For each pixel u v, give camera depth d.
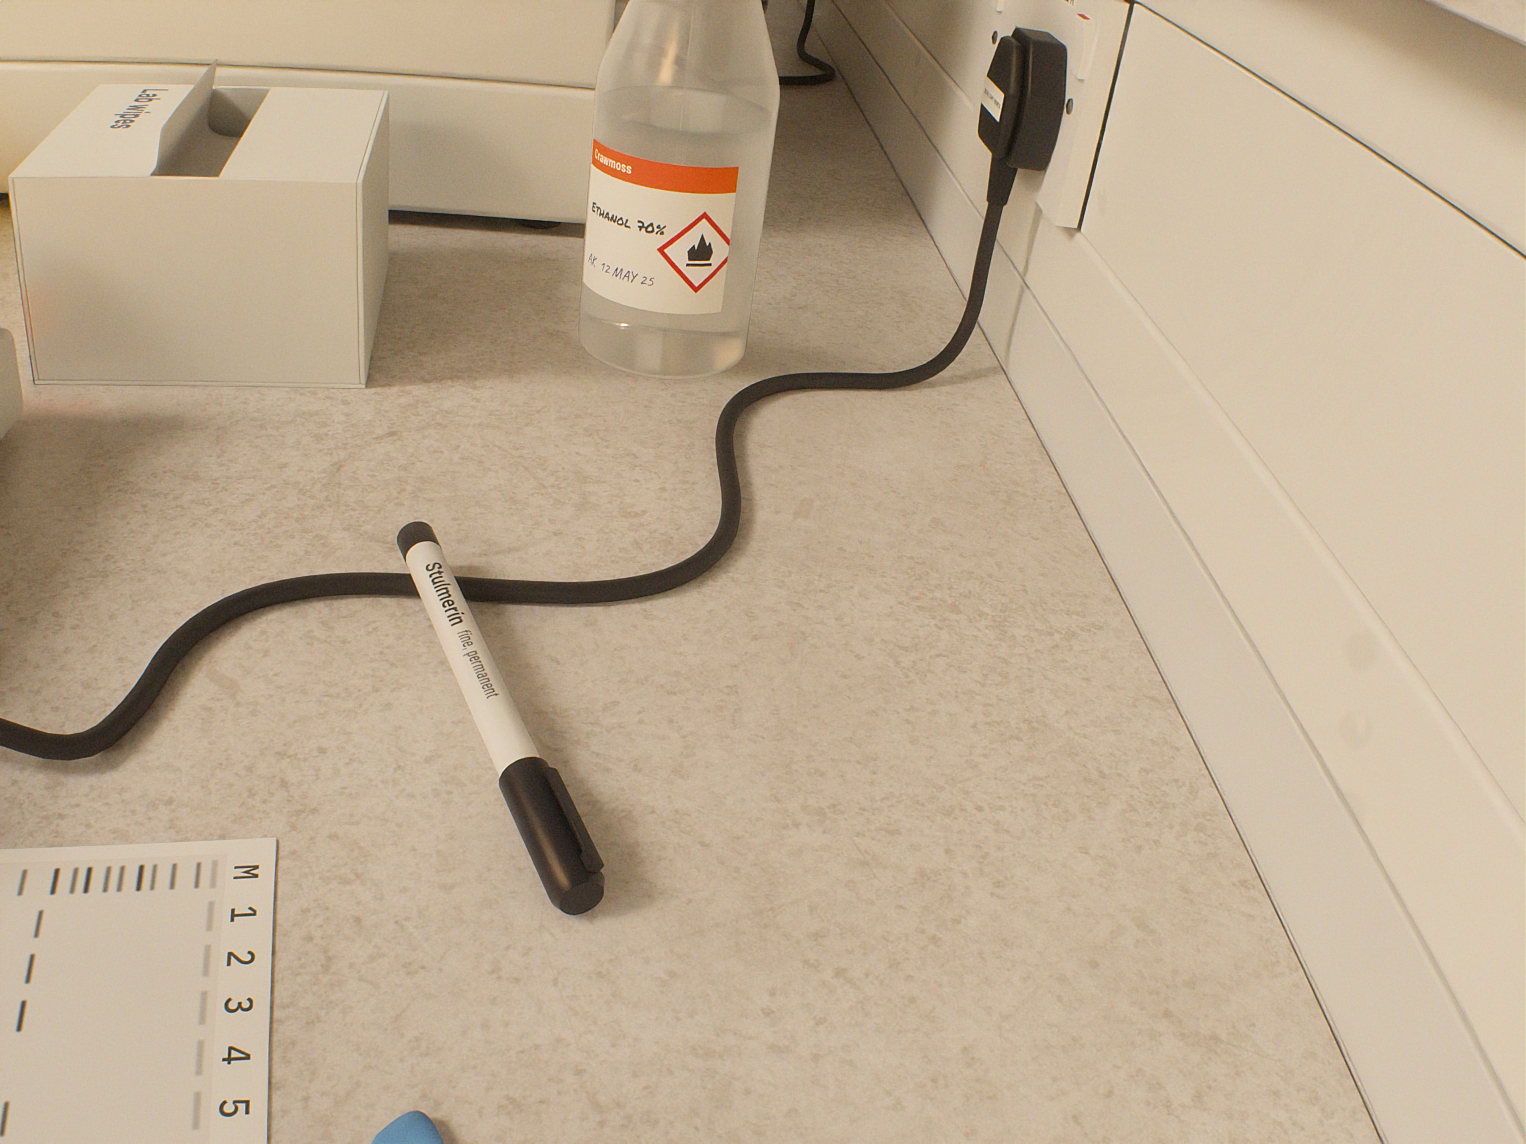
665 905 0.305
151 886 0.285
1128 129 0.454
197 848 0.297
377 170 0.507
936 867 0.327
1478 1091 0.242
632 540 0.430
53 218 0.431
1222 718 0.367
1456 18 0.264
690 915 0.304
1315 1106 0.278
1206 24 0.390
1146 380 0.430
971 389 0.560
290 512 0.417
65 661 0.344
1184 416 0.401
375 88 0.590
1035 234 0.548
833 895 0.315
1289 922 0.322
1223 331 0.379
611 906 0.303
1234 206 0.374
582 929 0.296
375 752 0.333
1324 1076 0.285
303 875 0.297
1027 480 0.500
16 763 0.310
